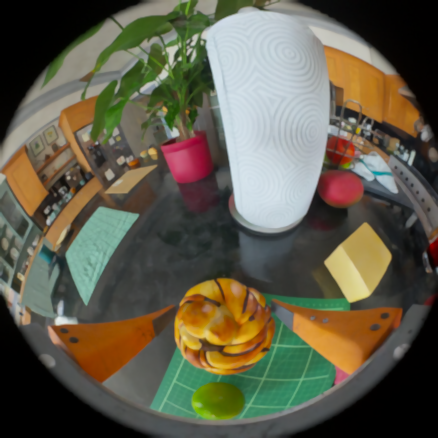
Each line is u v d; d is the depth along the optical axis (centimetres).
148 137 290.4
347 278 9.9
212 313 8.2
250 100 7.7
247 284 15.5
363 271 7.9
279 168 11.7
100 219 34.6
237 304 9.1
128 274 18.9
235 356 6.2
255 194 15.6
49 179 78.5
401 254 7.4
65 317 9.7
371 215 16.3
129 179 52.1
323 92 5.4
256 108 8.1
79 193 128.8
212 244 20.8
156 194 35.5
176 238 22.9
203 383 6.4
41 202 73.7
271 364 7.4
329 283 12.3
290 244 18.0
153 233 24.9
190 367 8.2
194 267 18.5
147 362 8.3
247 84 6.6
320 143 9.6
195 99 31.9
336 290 11.2
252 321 7.8
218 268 17.8
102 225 31.6
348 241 11.0
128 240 24.8
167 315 8.1
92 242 27.0
